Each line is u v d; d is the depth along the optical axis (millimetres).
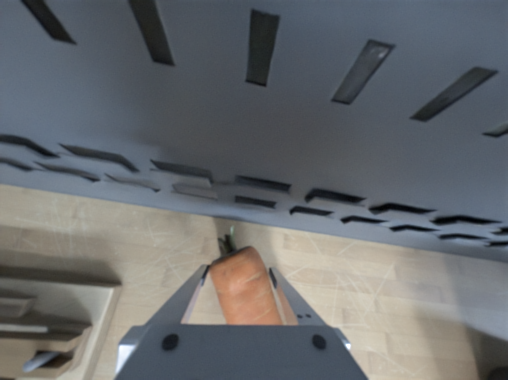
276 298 216
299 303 130
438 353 219
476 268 267
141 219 226
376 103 50
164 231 225
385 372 204
